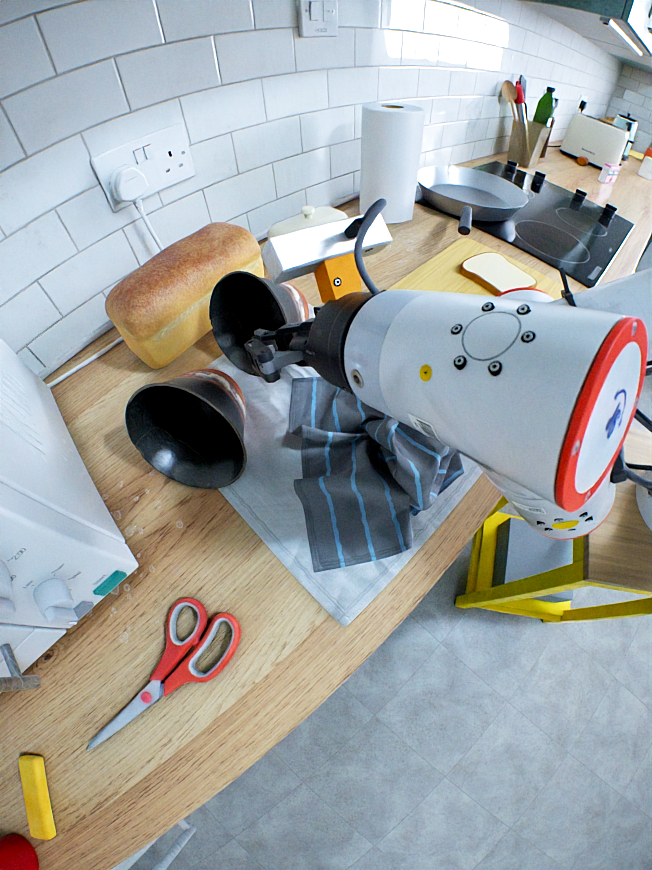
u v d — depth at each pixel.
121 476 0.370
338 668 0.272
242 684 0.266
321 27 0.350
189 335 0.434
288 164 0.532
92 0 0.175
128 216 0.409
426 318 0.146
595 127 0.877
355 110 0.525
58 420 0.371
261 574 0.315
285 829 0.746
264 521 0.340
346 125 0.541
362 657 0.276
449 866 0.653
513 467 0.118
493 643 1.020
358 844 0.716
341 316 0.205
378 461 0.359
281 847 0.713
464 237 0.604
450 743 0.869
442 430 0.148
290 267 0.194
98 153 0.317
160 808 0.205
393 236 0.601
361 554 0.320
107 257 0.428
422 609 1.096
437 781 0.809
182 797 0.212
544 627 1.028
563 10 0.448
